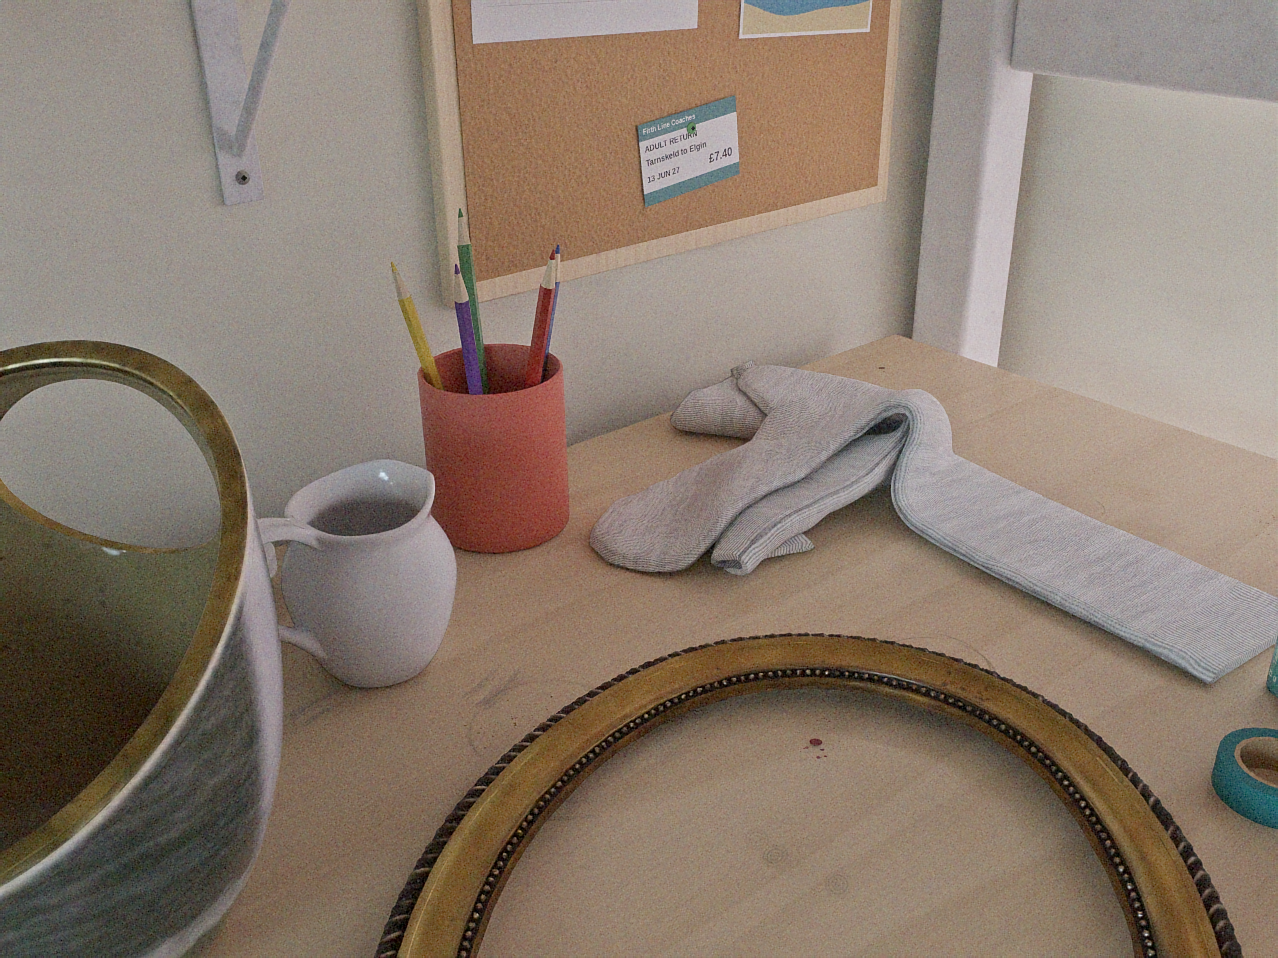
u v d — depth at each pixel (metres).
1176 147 0.928
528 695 0.573
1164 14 0.818
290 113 0.664
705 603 0.641
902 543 0.694
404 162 0.717
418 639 0.562
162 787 0.357
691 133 0.823
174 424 0.682
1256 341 0.925
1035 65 0.902
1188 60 0.815
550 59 0.737
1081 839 0.483
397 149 0.711
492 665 0.594
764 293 0.947
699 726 0.550
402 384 0.768
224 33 0.624
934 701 0.540
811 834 0.488
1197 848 0.478
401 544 0.547
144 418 0.670
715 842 0.485
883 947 0.437
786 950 0.437
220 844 0.387
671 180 0.827
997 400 0.873
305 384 0.725
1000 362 1.112
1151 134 0.941
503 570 0.674
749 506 0.687
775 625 0.622
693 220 0.854
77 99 0.595
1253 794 0.487
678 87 0.806
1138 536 0.696
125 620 0.491
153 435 0.677
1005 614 0.627
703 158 0.838
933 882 0.464
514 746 0.510
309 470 0.746
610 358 0.869
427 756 0.535
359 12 0.669
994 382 0.903
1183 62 0.818
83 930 0.356
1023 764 0.524
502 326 0.801
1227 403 0.957
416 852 0.483
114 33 0.596
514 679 0.584
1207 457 0.786
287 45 0.651
